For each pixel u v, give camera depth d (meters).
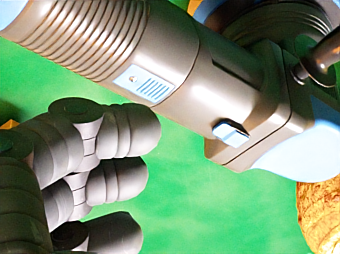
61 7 0.324
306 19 0.431
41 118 0.233
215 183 0.632
